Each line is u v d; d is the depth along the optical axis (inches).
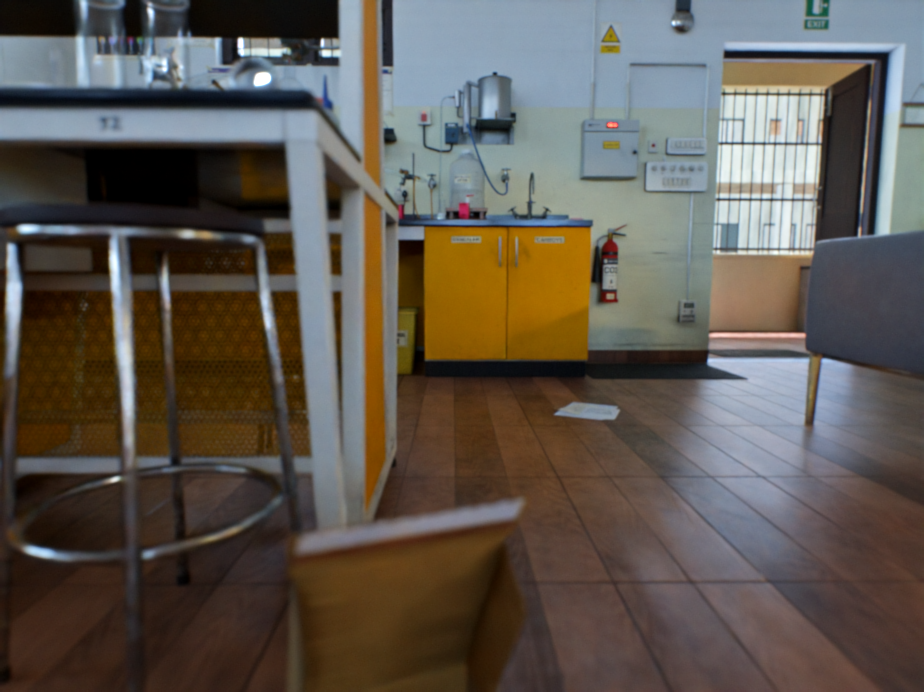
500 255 128.74
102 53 150.33
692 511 57.74
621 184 155.86
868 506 59.17
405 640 26.92
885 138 159.73
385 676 28.09
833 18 151.85
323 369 33.45
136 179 50.78
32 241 29.53
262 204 67.83
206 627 38.35
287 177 49.51
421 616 26.28
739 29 151.84
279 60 156.96
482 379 132.76
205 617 39.47
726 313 258.83
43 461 45.65
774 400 110.81
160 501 59.89
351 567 22.62
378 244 56.80
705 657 35.46
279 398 36.18
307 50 61.17
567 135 154.25
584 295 131.70
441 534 23.11
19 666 34.45
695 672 34.11
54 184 38.89
